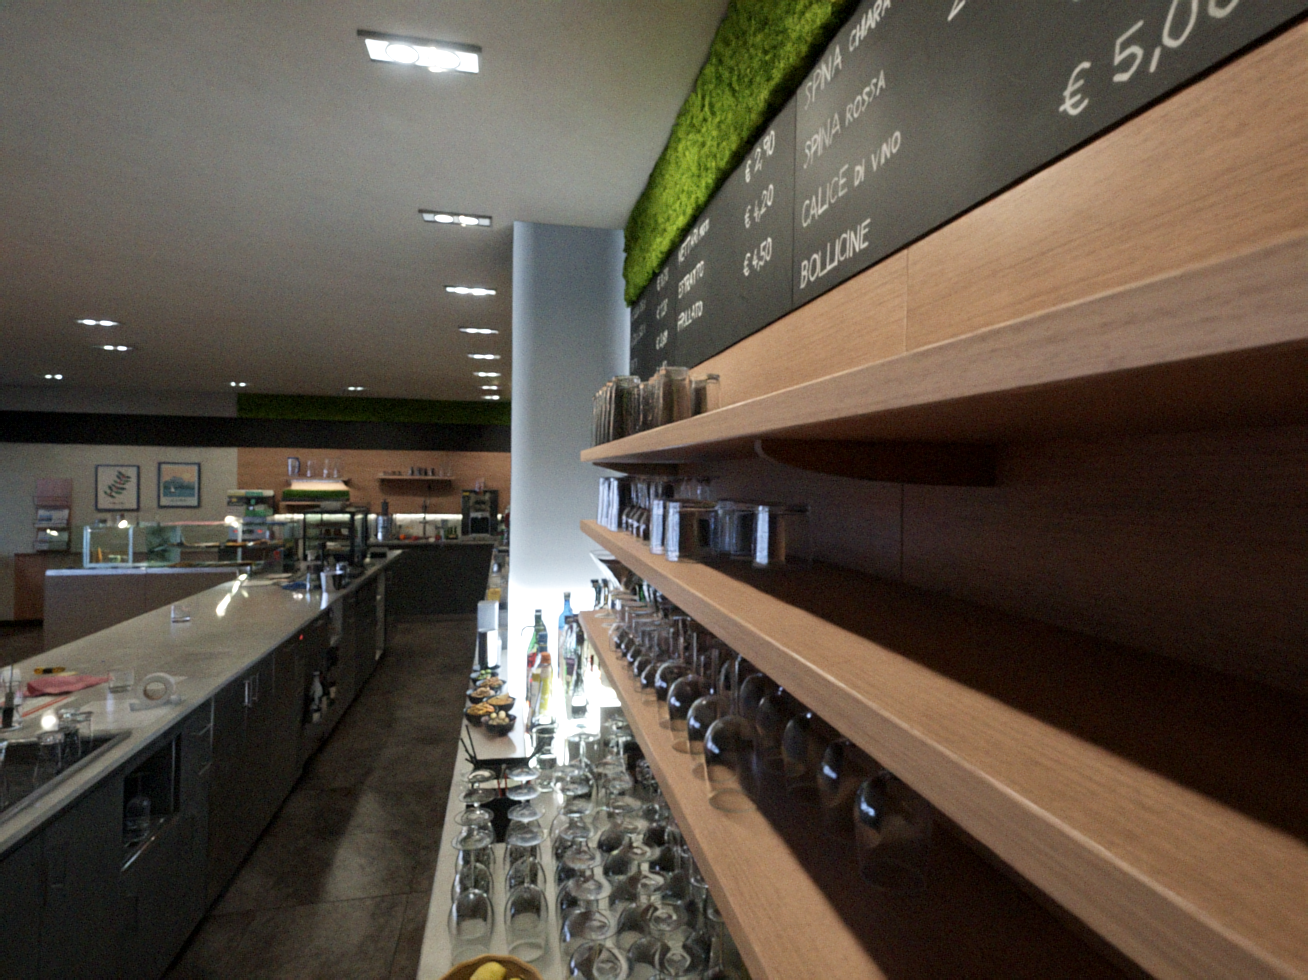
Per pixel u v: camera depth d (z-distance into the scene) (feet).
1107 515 1.931
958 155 2.560
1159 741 1.180
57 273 12.079
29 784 7.007
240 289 12.812
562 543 9.226
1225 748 1.158
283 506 30.287
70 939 6.756
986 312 2.420
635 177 7.701
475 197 8.332
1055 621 2.106
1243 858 0.824
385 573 23.537
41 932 6.339
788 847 2.454
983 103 2.434
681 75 5.758
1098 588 1.958
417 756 15.758
